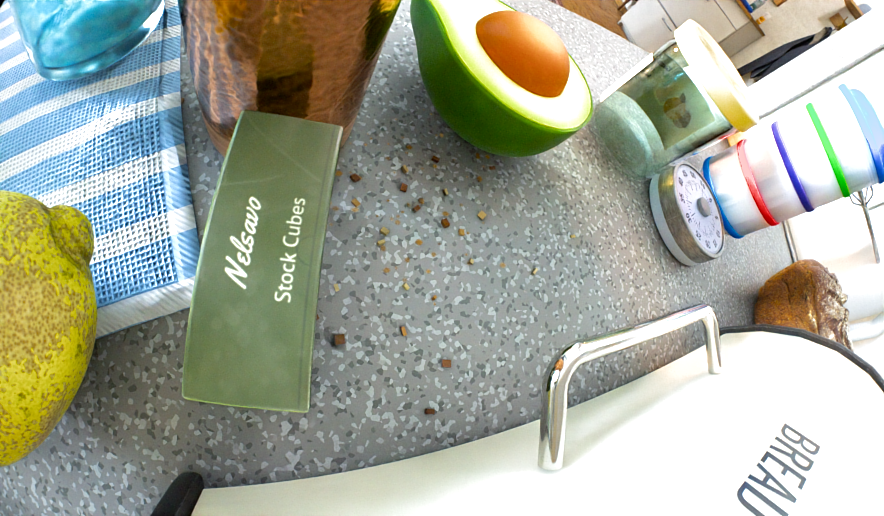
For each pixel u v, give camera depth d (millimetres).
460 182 171
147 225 108
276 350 72
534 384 159
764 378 128
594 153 223
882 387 104
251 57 73
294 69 81
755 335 193
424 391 138
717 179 245
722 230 239
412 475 104
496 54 134
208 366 65
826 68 320
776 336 182
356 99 117
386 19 86
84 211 97
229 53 71
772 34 1448
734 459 83
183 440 97
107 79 109
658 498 75
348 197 147
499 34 131
